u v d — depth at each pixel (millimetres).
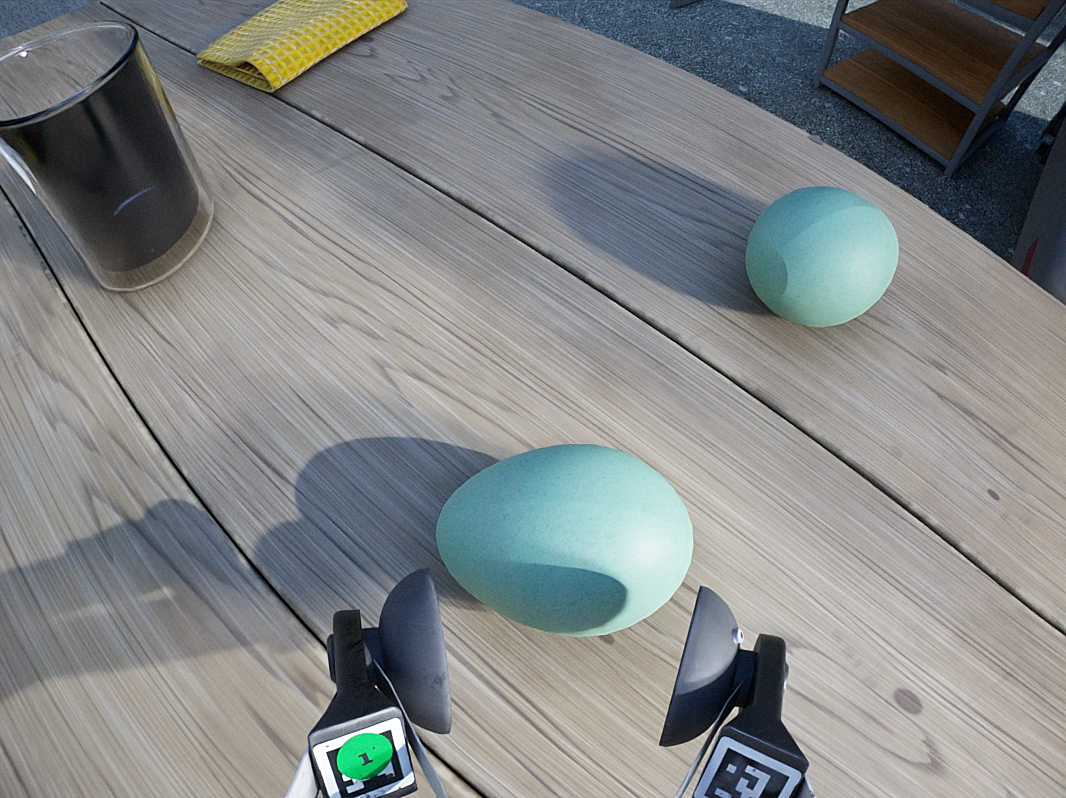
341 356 267
